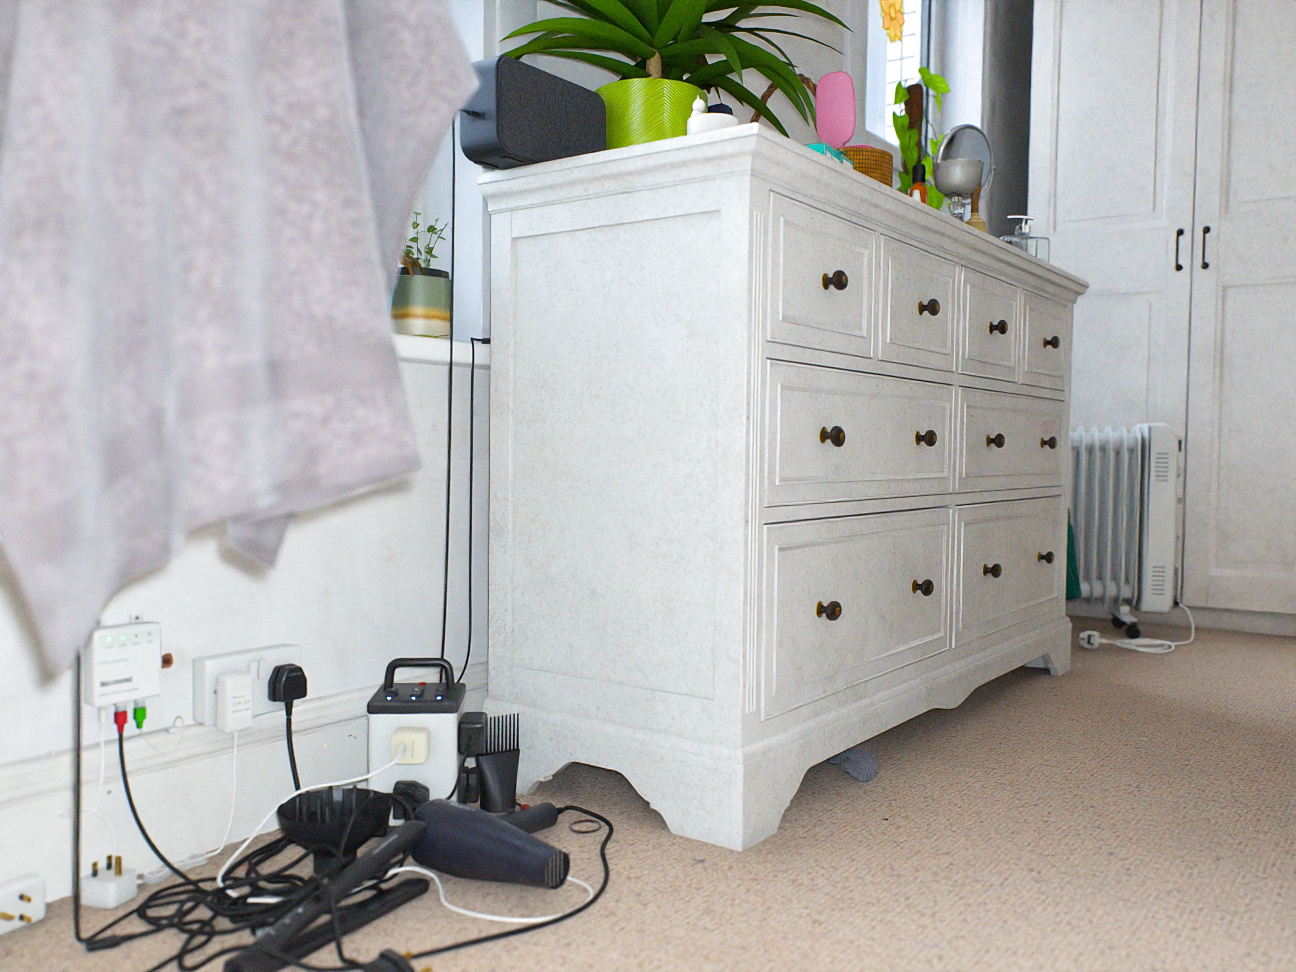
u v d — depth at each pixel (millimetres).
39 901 1241
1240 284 3322
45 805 1284
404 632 1740
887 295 1827
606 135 1806
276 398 806
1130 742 2068
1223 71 3333
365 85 892
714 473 1513
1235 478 3343
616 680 1621
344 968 1128
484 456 1871
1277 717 2285
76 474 713
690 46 1801
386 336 845
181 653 1435
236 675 1435
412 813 1388
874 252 1777
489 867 1318
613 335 1610
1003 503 2328
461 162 1858
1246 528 3329
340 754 1622
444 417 1794
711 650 1523
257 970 1099
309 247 820
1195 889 1377
